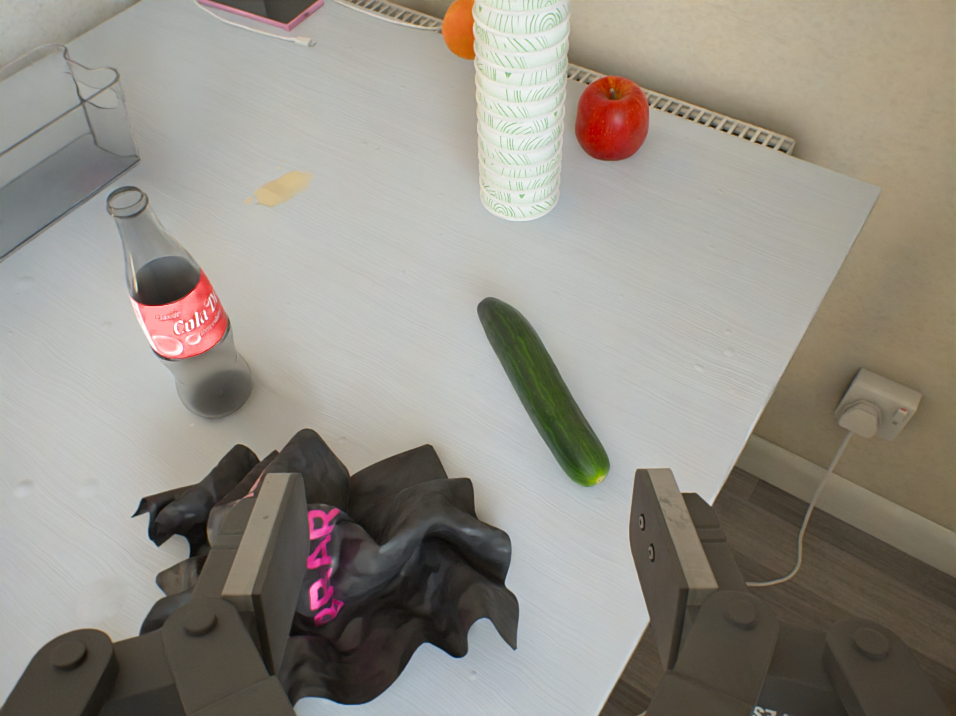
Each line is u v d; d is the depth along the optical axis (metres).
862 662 0.117
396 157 0.821
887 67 0.803
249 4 1.005
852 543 1.319
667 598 0.140
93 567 0.556
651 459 0.592
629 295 0.693
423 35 0.962
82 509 0.584
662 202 0.764
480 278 0.712
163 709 0.122
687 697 0.106
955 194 0.854
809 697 0.120
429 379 0.645
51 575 0.554
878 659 0.117
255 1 1.009
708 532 0.150
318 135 0.849
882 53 0.797
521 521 0.565
